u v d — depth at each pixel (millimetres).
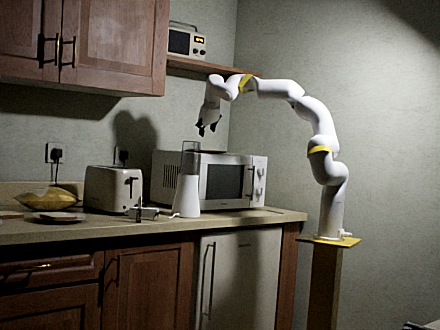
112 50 2371
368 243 2691
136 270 2248
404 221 2561
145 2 2458
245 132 3247
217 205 2695
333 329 2374
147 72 2511
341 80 2790
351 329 2761
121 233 2129
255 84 2503
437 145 2450
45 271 1982
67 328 2061
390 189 2608
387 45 2613
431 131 2468
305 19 2941
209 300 2478
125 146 2855
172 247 2364
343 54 2781
